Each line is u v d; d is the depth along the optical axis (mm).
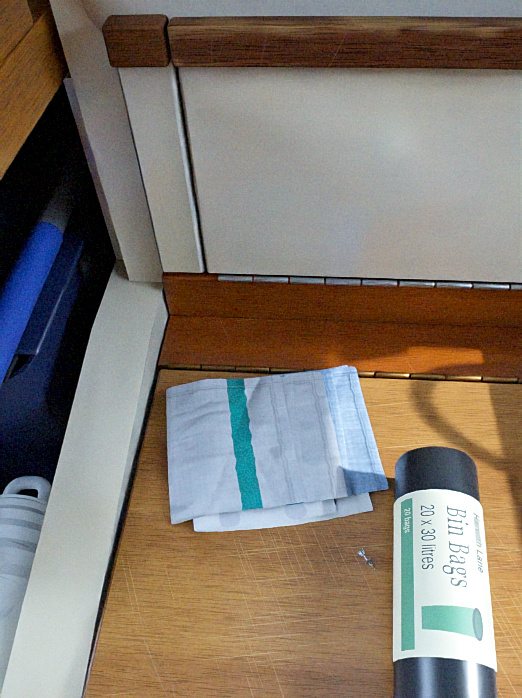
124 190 461
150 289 532
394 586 358
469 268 478
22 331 453
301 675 356
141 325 504
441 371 500
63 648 379
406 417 472
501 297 500
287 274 500
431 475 378
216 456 437
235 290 519
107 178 453
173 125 399
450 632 316
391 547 405
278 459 437
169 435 457
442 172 411
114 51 352
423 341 522
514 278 483
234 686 353
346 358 513
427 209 437
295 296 519
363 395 487
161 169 428
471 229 448
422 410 476
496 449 451
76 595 395
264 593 388
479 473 438
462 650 310
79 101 405
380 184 423
